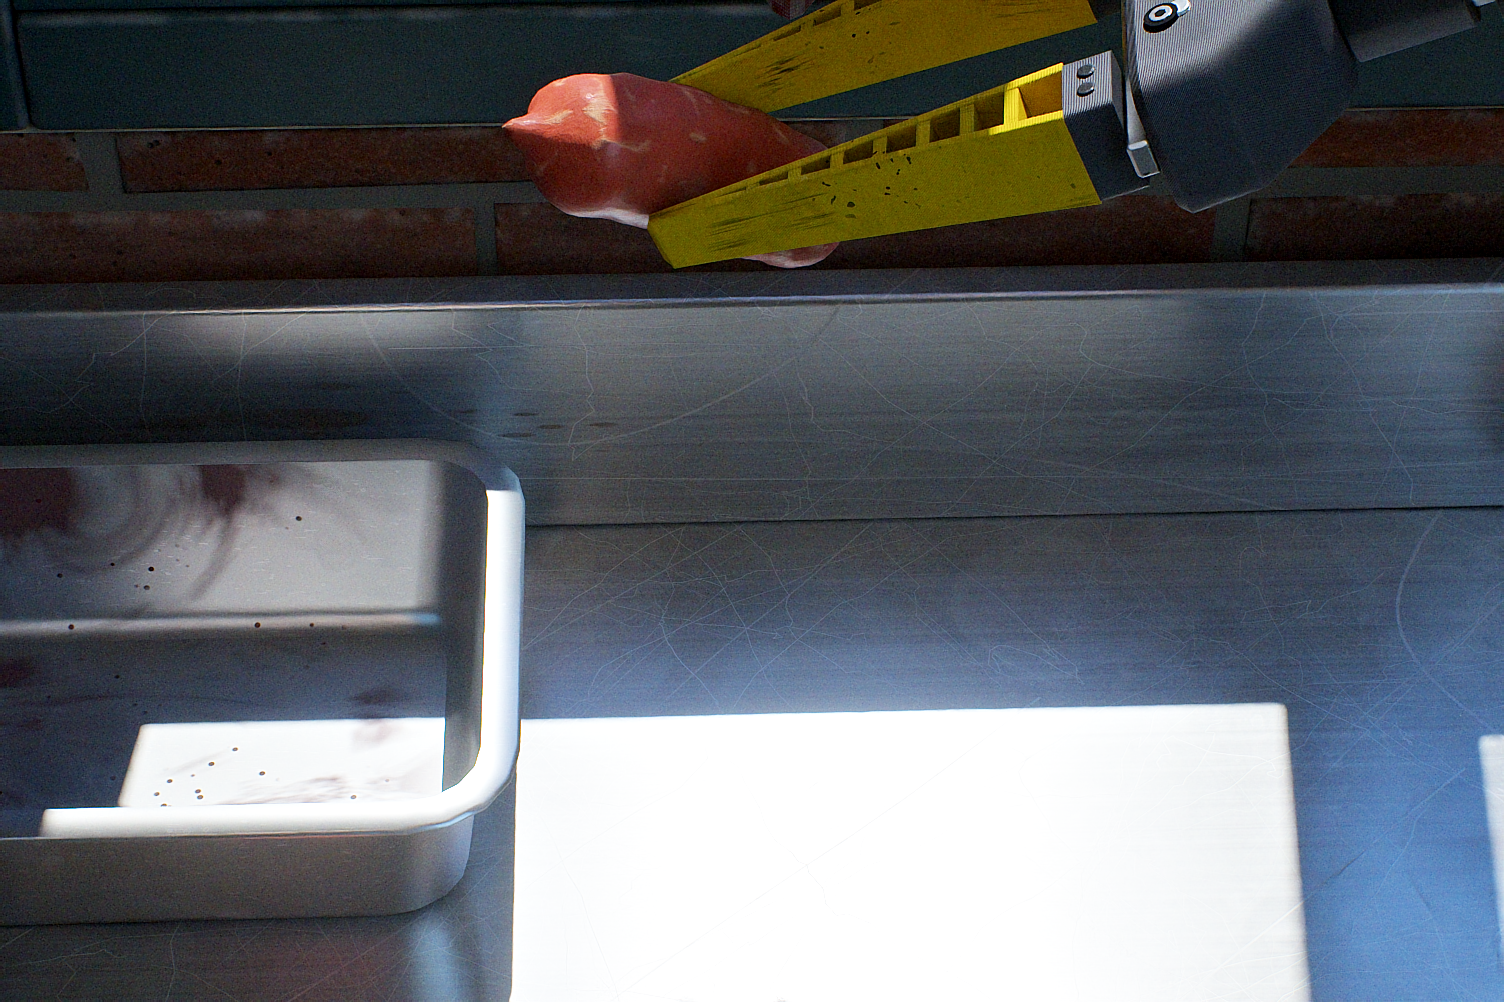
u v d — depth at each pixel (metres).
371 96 1.083
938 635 1.134
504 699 1.019
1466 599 1.148
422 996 1.016
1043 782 1.084
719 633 1.134
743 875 1.053
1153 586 1.152
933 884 1.051
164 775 1.082
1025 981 1.022
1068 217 1.129
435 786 1.079
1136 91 0.763
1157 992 1.019
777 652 1.127
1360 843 1.065
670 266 1.136
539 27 1.068
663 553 1.163
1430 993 1.020
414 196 1.116
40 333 1.105
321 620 1.132
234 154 1.097
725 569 1.157
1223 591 1.151
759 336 1.118
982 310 1.114
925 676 1.119
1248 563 1.161
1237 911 1.044
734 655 1.126
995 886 1.051
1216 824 1.071
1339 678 1.120
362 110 1.087
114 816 0.983
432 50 1.072
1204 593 1.150
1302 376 1.138
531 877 1.052
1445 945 1.034
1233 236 1.140
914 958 1.029
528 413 1.136
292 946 1.031
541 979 1.022
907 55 0.858
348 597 1.131
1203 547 1.167
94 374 1.118
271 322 1.106
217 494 1.106
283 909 1.028
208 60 1.072
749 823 1.070
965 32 0.852
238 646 1.126
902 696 1.112
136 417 1.131
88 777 1.081
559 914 1.041
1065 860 1.059
